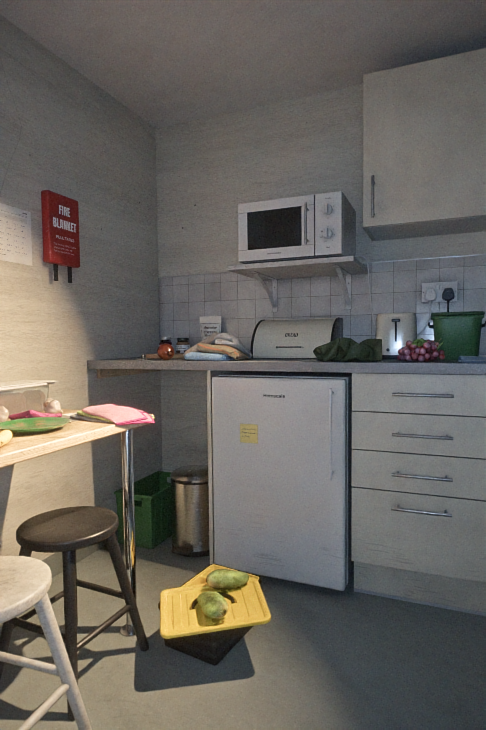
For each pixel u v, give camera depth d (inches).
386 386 67.62
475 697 51.61
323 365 69.35
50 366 78.03
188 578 78.15
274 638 62.20
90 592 74.13
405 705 50.60
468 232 82.65
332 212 76.45
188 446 107.06
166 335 107.24
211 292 102.34
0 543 69.46
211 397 78.73
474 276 82.74
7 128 69.82
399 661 57.50
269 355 84.87
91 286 86.99
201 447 105.79
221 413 76.49
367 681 54.21
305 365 70.39
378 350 70.09
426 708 50.16
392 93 75.05
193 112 98.61
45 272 76.83
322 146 91.88
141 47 76.59
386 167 76.01
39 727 48.26
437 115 72.76
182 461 107.88
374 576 72.33
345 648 60.03
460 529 64.93
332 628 64.21
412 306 86.90
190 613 57.40
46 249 75.60
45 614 44.20
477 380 63.10
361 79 86.79
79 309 84.16
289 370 71.38
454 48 77.80
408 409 66.65
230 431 76.05
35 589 41.24
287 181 94.92
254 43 75.89
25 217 72.91
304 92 91.13
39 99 75.30
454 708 50.12
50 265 77.79
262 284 90.59
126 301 96.74
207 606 55.59
